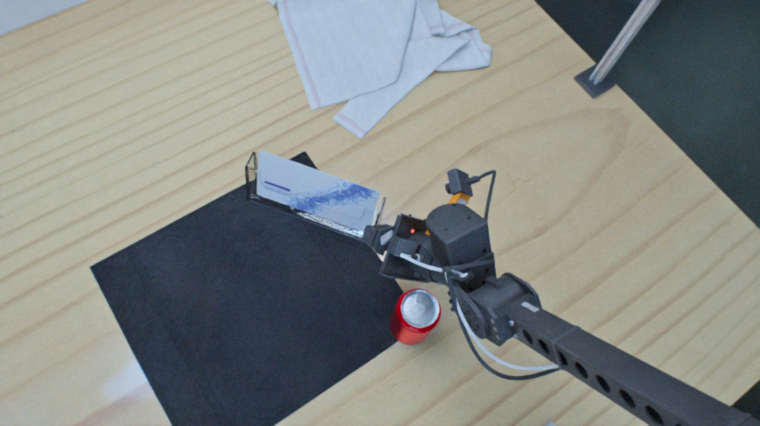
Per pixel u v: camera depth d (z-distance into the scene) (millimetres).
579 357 481
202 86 1021
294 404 804
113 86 1008
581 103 1063
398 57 1039
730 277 936
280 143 983
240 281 873
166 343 827
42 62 1019
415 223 735
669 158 1025
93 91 1001
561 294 904
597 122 1048
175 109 997
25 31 1045
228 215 917
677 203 988
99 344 824
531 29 1131
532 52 1106
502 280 634
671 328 893
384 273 719
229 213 919
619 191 990
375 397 819
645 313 900
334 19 1101
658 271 932
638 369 441
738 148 2102
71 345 821
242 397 803
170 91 1012
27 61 1018
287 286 875
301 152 974
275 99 1020
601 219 965
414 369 840
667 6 2378
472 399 827
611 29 2303
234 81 1030
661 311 903
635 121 1054
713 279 933
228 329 842
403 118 1022
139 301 850
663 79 2213
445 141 1008
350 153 985
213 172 951
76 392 795
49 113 977
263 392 808
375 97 1031
